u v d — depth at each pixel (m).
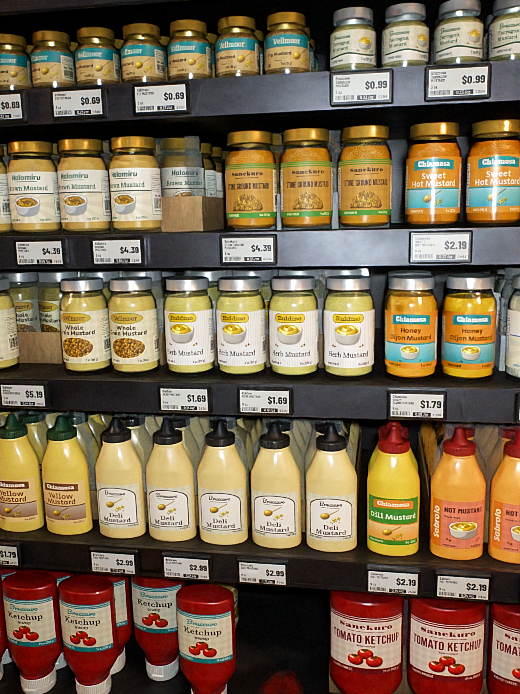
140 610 0.984
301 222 0.779
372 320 0.805
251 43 0.759
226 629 0.909
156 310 0.865
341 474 0.831
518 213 0.751
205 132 0.954
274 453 0.842
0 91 0.788
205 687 0.921
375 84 0.709
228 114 0.748
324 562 0.834
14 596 0.947
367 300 0.796
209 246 0.785
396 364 0.795
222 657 0.914
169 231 0.878
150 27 0.776
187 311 0.824
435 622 0.847
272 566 0.839
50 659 0.967
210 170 0.937
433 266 1.150
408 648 0.885
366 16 0.733
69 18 0.873
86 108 0.767
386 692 0.881
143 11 0.850
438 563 0.819
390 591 0.818
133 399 0.840
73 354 0.859
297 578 0.849
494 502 0.814
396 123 0.905
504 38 0.709
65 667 1.035
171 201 0.869
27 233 0.912
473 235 0.732
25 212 0.833
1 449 0.908
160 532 0.889
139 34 0.814
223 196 1.009
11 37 0.805
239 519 0.872
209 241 0.784
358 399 0.790
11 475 0.910
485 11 0.885
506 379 0.797
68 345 0.860
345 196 0.772
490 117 0.867
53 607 0.959
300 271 0.868
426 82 0.701
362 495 1.020
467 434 0.852
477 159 0.742
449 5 0.715
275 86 0.738
